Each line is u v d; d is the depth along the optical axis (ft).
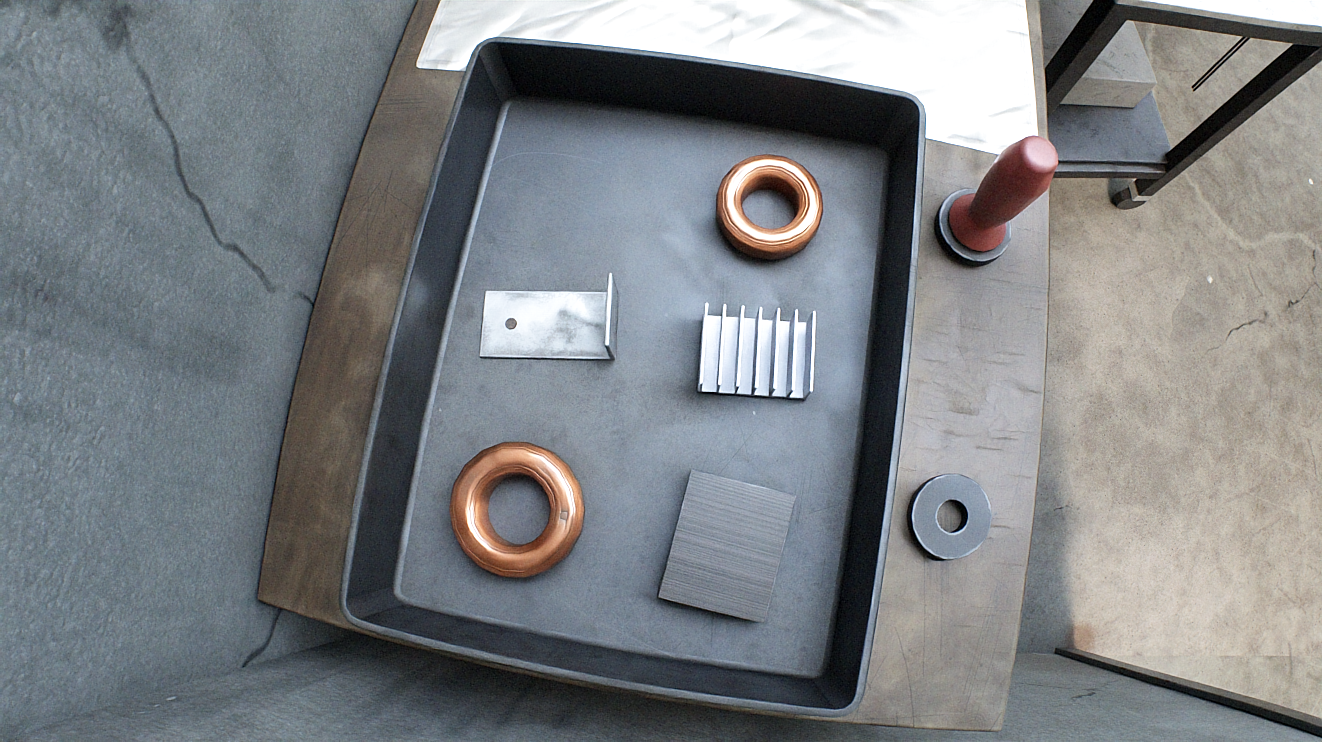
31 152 0.746
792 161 1.625
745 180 1.616
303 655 1.702
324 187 1.609
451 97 1.759
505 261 1.654
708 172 1.704
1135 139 4.088
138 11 0.871
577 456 1.566
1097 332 4.576
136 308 1.026
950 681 1.482
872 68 1.784
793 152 1.718
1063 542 4.288
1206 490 4.354
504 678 2.019
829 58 1.788
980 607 1.517
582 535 1.531
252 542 1.484
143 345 1.058
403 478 1.502
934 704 1.472
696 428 1.581
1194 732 2.017
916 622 1.510
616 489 1.552
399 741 1.304
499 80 1.662
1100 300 4.623
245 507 1.448
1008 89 1.782
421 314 1.493
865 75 1.779
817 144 1.723
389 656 1.948
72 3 0.754
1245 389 4.505
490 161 1.704
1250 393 4.500
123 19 0.847
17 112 0.714
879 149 1.718
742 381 1.590
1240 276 4.688
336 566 1.518
